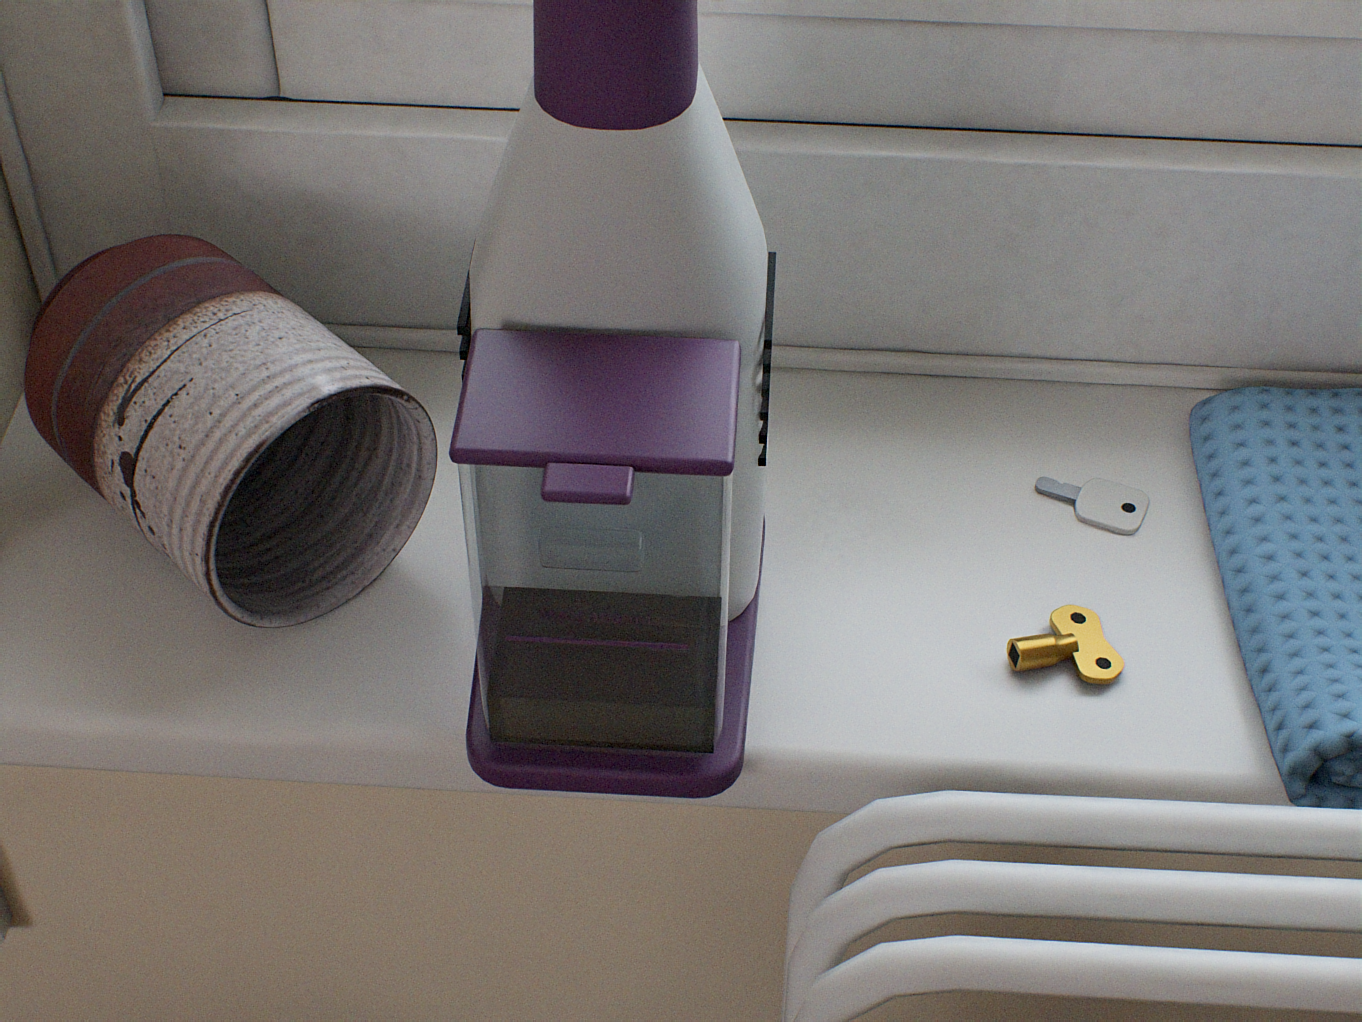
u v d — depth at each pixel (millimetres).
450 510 603
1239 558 575
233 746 550
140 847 642
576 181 460
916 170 593
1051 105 594
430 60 598
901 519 601
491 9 585
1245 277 613
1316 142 597
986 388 640
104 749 555
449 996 694
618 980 679
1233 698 555
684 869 630
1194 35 575
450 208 615
